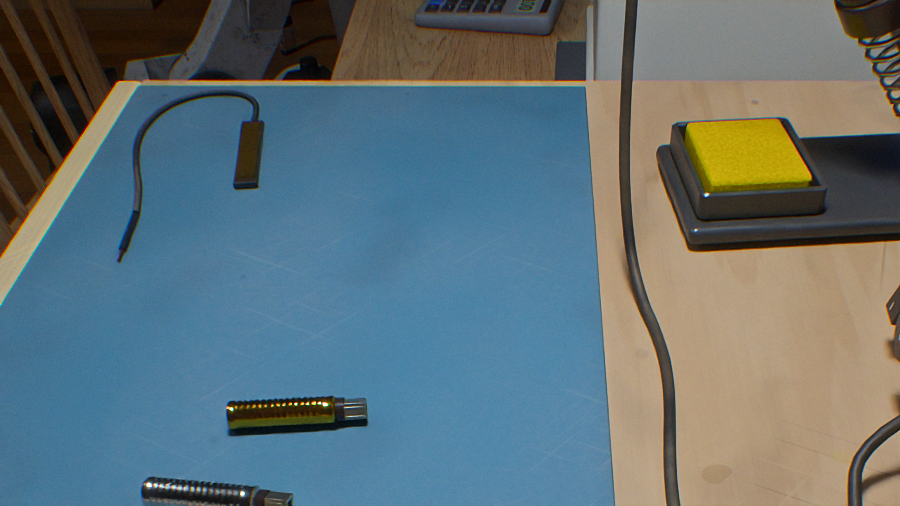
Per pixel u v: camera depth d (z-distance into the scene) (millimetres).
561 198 499
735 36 647
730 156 475
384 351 415
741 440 382
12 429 382
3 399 394
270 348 416
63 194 507
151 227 480
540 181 511
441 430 382
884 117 566
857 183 492
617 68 664
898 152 513
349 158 527
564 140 541
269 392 397
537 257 463
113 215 488
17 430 381
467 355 413
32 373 405
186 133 546
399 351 415
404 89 583
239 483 362
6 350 415
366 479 363
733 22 641
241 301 439
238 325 427
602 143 545
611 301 444
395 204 495
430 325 427
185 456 372
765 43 649
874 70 460
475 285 447
